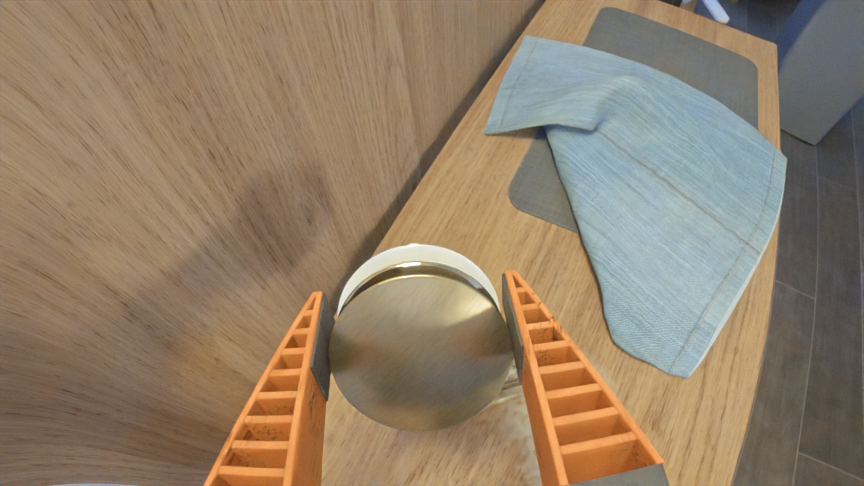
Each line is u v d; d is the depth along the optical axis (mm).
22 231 131
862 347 1175
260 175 260
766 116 475
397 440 333
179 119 187
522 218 420
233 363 302
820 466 1022
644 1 603
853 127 1650
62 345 160
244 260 277
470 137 472
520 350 152
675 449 310
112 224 171
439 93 451
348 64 294
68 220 147
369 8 284
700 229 397
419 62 384
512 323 165
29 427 156
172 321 231
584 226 391
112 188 164
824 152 1586
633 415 327
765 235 389
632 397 335
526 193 431
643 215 403
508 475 315
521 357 153
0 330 134
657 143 442
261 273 299
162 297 218
